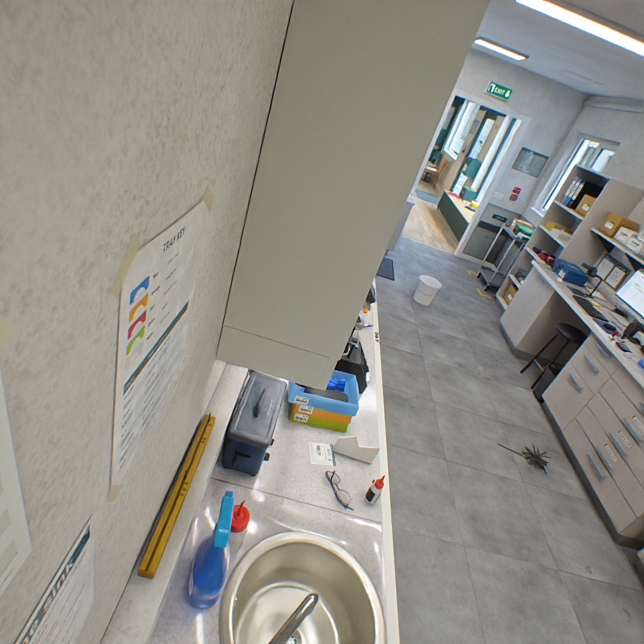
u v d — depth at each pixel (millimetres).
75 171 215
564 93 5512
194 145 383
